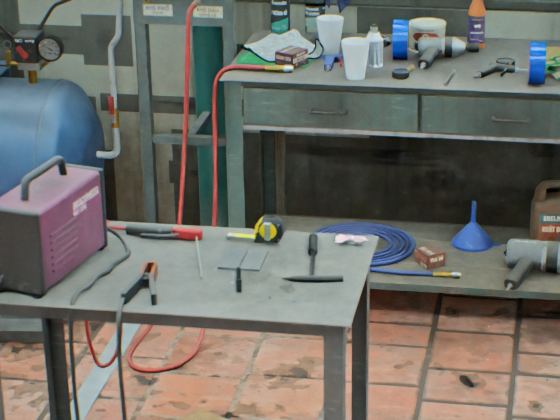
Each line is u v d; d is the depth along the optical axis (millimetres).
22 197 3562
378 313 5280
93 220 3751
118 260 3761
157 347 5063
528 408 4674
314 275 3656
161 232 3895
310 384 4824
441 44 5052
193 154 5821
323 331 3491
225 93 5262
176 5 5155
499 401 4716
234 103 4942
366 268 3728
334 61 5041
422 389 4792
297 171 5780
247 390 4792
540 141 4832
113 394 4776
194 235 3881
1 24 5727
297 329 3503
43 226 3530
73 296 3568
